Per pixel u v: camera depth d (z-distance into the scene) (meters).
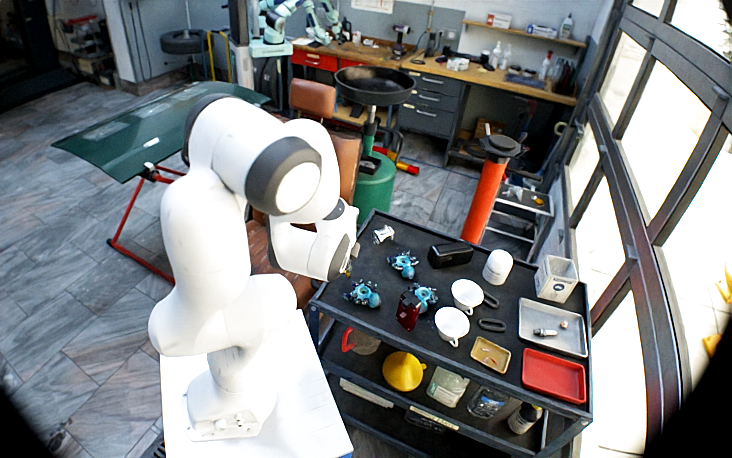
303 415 0.774
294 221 0.625
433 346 0.950
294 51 3.485
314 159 0.423
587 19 2.712
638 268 0.950
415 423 1.353
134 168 1.554
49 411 1.352
